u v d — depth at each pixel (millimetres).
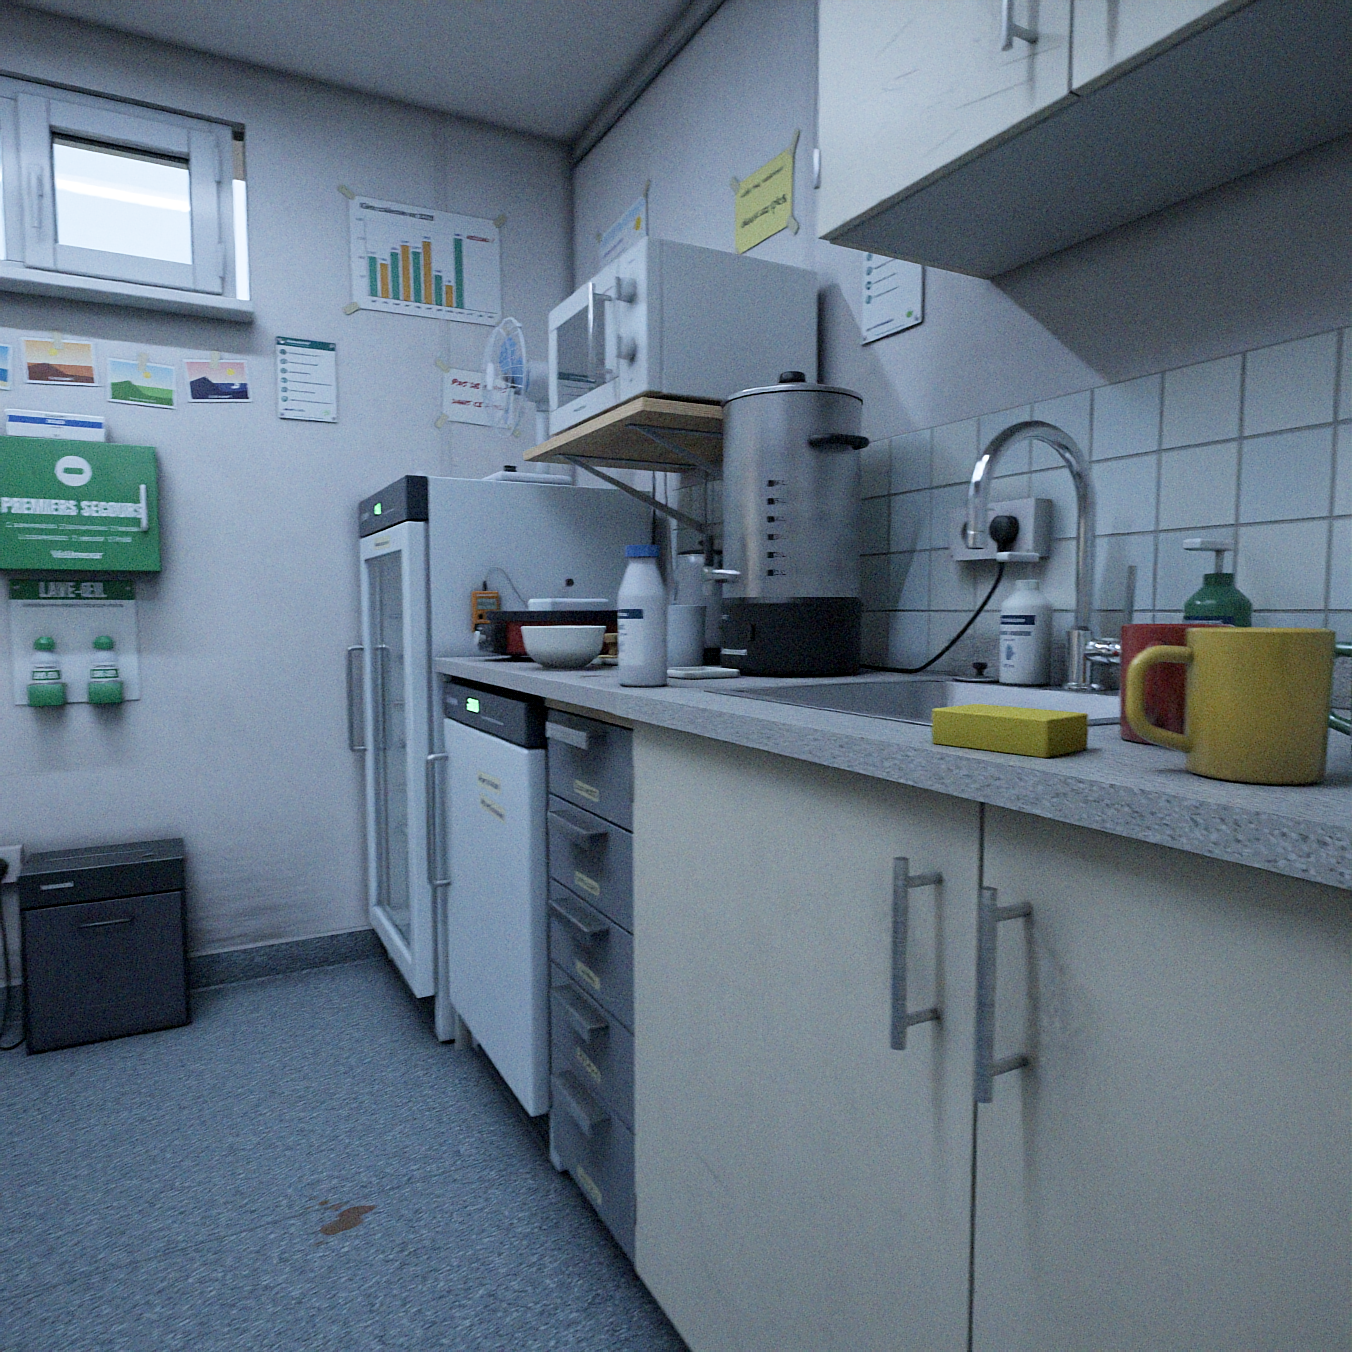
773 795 926
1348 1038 473
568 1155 1520
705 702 1052
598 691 1247
